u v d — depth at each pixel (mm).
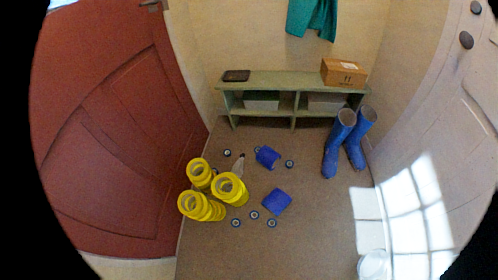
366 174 749
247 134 1064
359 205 602
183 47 657
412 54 439
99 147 206
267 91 936
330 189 715
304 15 555
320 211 620
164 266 245
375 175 686
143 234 262
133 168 341
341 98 882
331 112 920
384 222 456
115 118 284
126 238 170
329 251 430
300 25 591
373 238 419
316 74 862
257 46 802
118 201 220
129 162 328
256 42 784
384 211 496
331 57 814
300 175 806
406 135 483
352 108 919
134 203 289
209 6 628
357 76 684
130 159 336
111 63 252
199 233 510
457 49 166
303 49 797
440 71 276
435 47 286
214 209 528
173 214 492
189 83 757
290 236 527
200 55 845
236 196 516
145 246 230
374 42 696
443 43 231
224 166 859
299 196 703
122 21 253
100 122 220
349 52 774
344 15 623
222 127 1117
